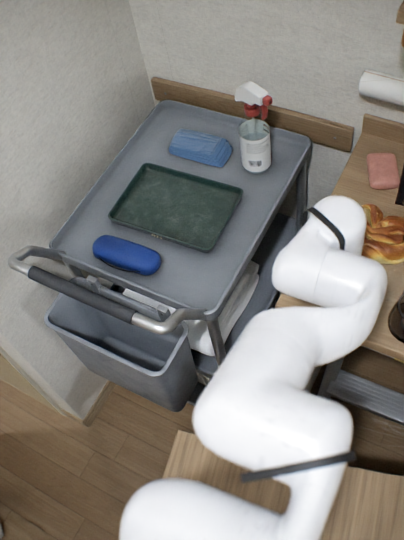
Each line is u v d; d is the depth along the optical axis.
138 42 1.401
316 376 1.861
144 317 1.001
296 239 0.721
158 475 1.764
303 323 0.589
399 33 1.036
